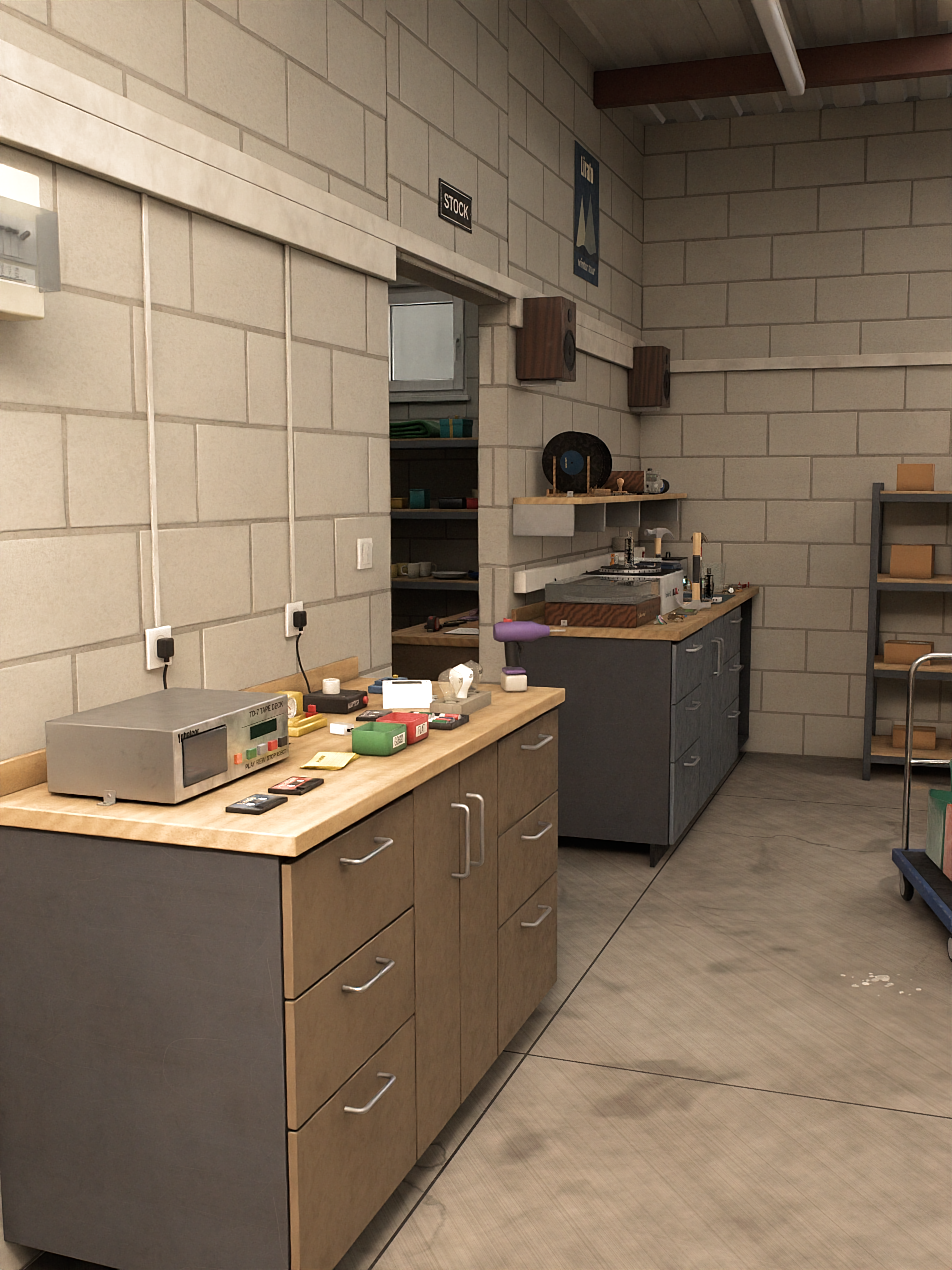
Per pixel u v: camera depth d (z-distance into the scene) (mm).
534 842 3230
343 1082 2208
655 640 4721
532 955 3253
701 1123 2889
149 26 2567
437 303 7287
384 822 2332
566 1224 2494
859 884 4610
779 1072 3138
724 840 5186
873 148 6323
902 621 6539
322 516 3382
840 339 6482
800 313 6532
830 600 6648
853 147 6355
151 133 2536
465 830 2651
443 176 4084
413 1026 2505
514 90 4711
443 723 2814
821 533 6624
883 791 5999
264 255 3039
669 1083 3083
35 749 2329
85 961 2148
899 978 3731
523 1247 2419
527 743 3141
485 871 2879
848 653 6648
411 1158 2522
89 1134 2189
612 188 6125
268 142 3036
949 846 4105
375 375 3658
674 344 6767
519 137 4784
